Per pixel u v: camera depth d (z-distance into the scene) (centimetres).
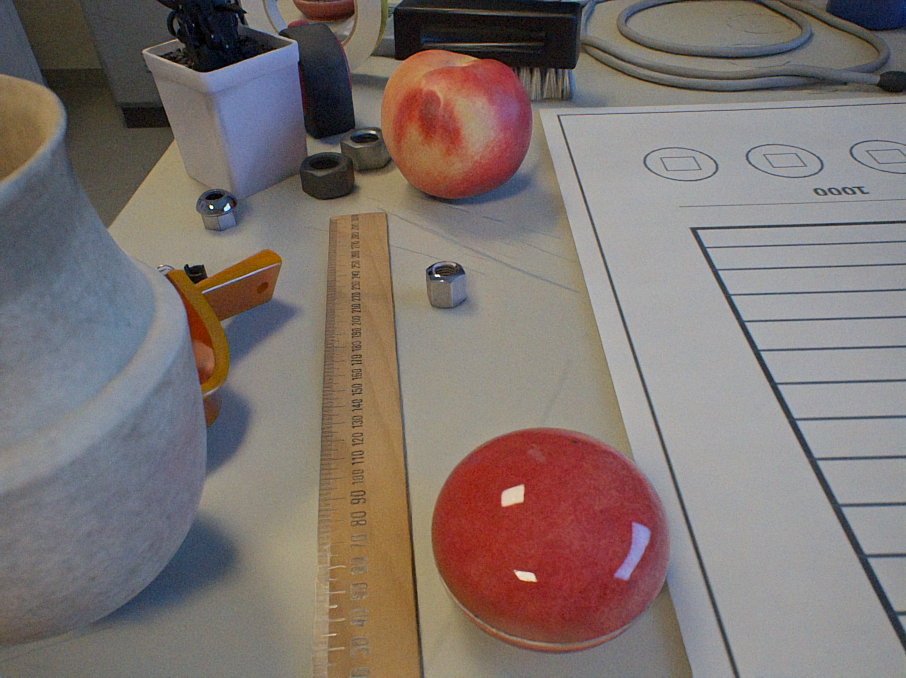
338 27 72.9
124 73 223.8
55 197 16.5
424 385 32.9
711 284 37.5
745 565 25.0
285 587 25.4
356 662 22.9
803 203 43.4
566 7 52.9
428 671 22.9
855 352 33.2
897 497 27.0
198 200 43.2
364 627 23.8
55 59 264.3
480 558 21.1
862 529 26.0
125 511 19.0
